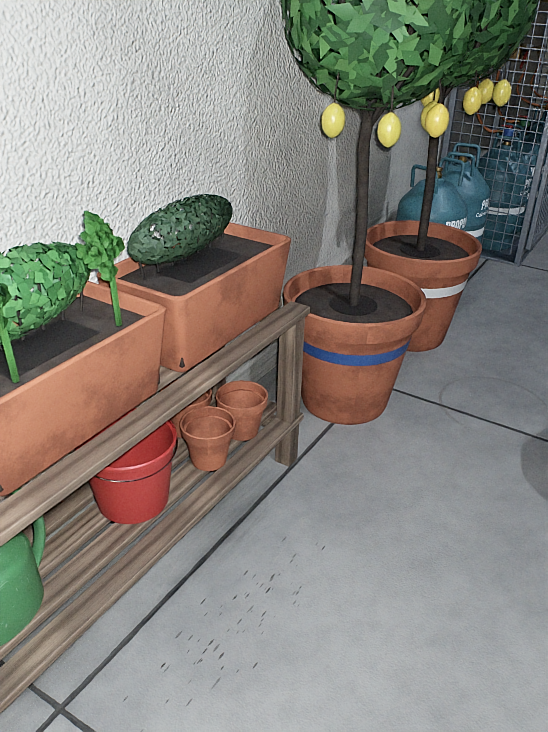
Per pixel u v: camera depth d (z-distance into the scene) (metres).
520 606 1.494
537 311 2.831
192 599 1.498
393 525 1.713
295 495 1.805
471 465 1.929
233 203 1.854
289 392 1.776
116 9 1.297
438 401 2.216
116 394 1.212
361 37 1.431
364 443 2.011
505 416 2.147
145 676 1.329
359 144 1.763
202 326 1.383
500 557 1.622
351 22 1.414
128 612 1.463
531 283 3.091
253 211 1.955
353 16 1.425
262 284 1.544
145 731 1.230
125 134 1.422
